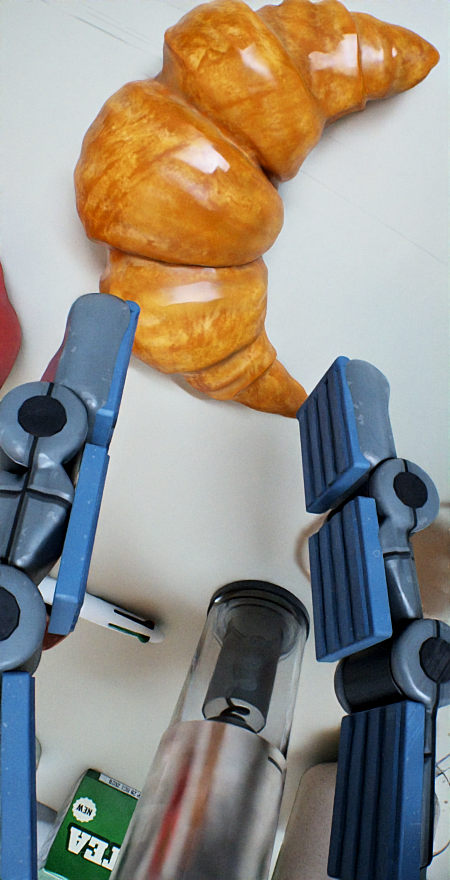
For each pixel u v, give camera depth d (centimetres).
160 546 25.9
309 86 13.3
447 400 19.8
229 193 13.6
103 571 27.5
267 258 18.9
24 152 18.8
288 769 32.5
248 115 12.9
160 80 13.7
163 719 32.6
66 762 38.3
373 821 7.7
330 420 11.8
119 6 15.9
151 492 24.5
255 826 16.1
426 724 8.1
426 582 23.6
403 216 17.2
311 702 28.9
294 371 20.5
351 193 17.3
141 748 34.8
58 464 8.5
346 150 16.7
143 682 31.2
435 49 13.4
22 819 5.8
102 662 31.1
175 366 16.7
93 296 10.5
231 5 12.3
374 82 13.6
